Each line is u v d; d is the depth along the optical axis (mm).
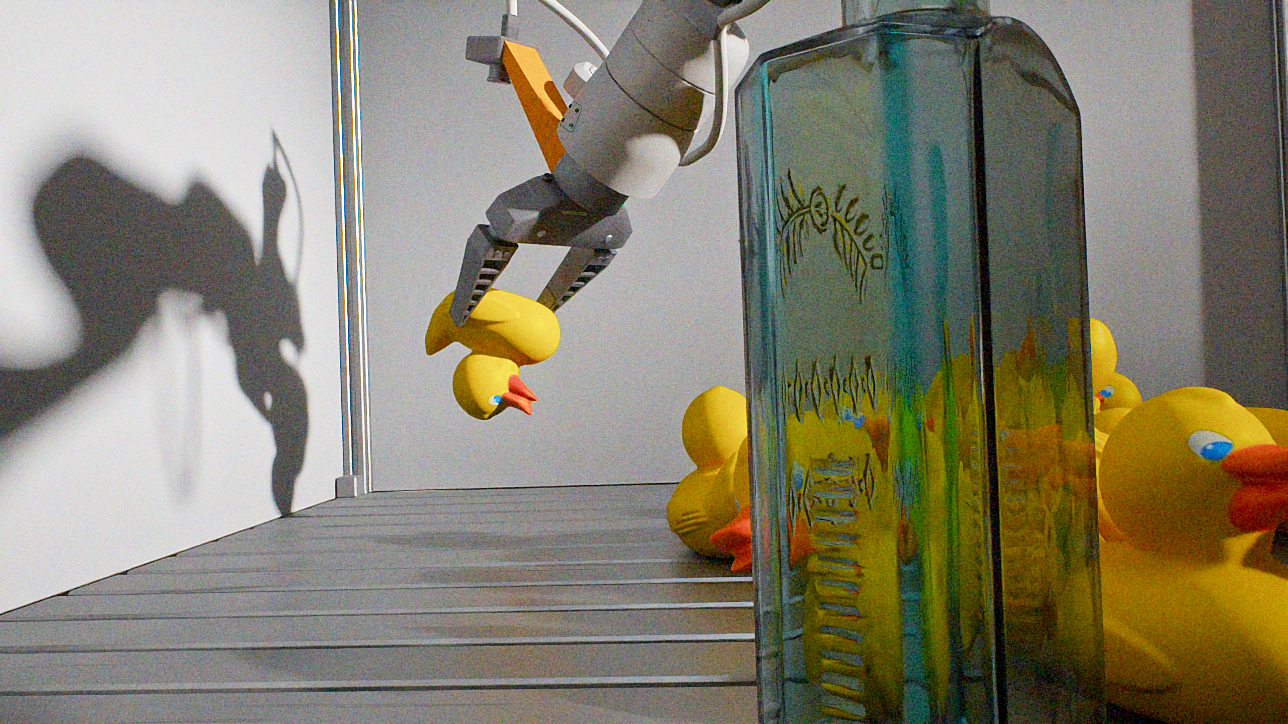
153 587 476
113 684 322
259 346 688
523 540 574
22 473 447
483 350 651
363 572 495
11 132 448
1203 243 808
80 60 500
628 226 643
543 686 310
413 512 712
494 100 851
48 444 465
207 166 625
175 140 588
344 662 337
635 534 581
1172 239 810
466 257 603
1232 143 807
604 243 642
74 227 490
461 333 651
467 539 584
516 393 647
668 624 372
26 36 460
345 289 838
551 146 611
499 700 292
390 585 463
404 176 856
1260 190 805
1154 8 813
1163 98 812
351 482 814
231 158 657
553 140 609
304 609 418
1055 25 819
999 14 822
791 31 834
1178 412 249
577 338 843
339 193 839
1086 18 817
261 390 689
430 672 322
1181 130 810
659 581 453
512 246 595
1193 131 810
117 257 525
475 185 851
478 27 853
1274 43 800
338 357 835
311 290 783
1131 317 811
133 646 371
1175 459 244
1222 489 239
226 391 639
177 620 407
